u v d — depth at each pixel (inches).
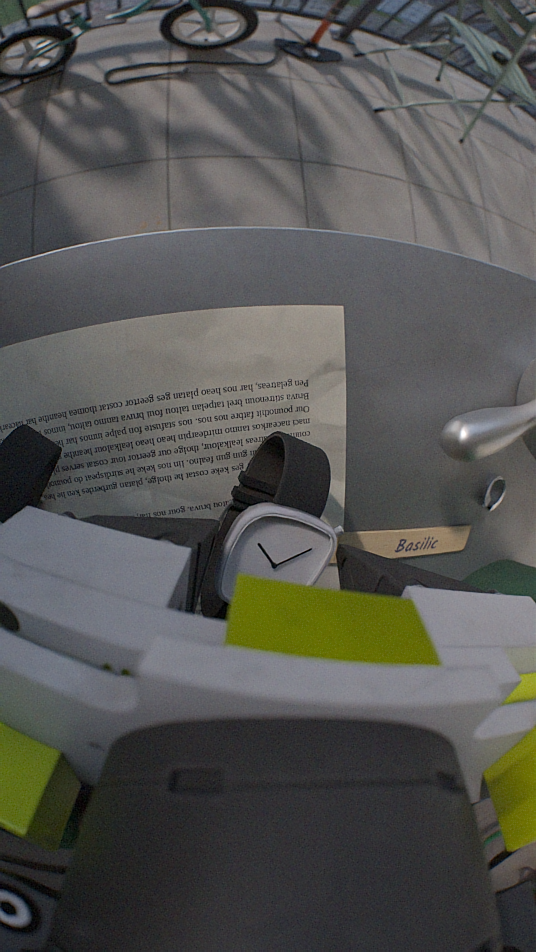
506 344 6.35
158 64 19.53
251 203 31.18
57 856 6.05
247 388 5.44
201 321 4.90
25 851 5.67
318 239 4.79
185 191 29.04
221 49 19.98
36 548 2.30
